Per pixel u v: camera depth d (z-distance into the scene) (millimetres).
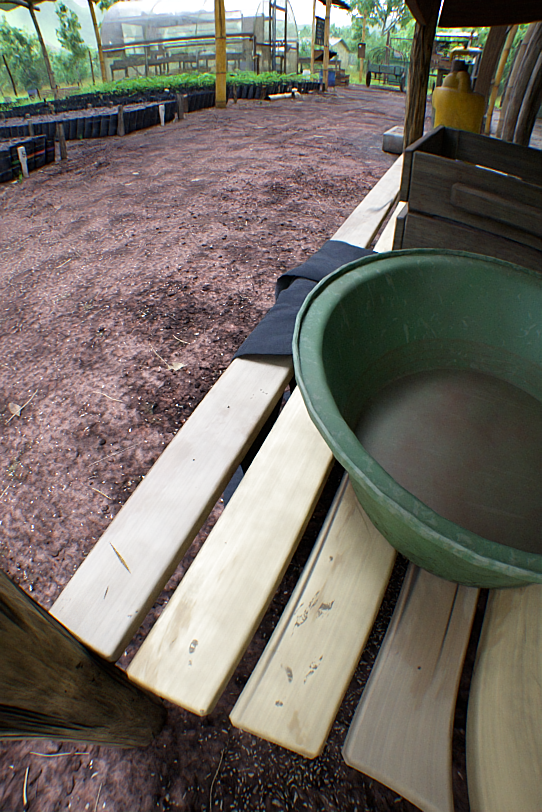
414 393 357
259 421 344
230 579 244
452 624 215
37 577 458
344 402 307
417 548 219
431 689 185
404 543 230
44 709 159
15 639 132
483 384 367
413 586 237
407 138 1158
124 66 9690
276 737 171
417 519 162
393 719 175
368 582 241
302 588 240
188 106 3623
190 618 224
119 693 233
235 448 319
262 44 8514
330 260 516
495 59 1767
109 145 2461
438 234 459
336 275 309
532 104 1053
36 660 145
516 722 171
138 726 275
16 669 132
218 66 3502
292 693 190
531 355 349
